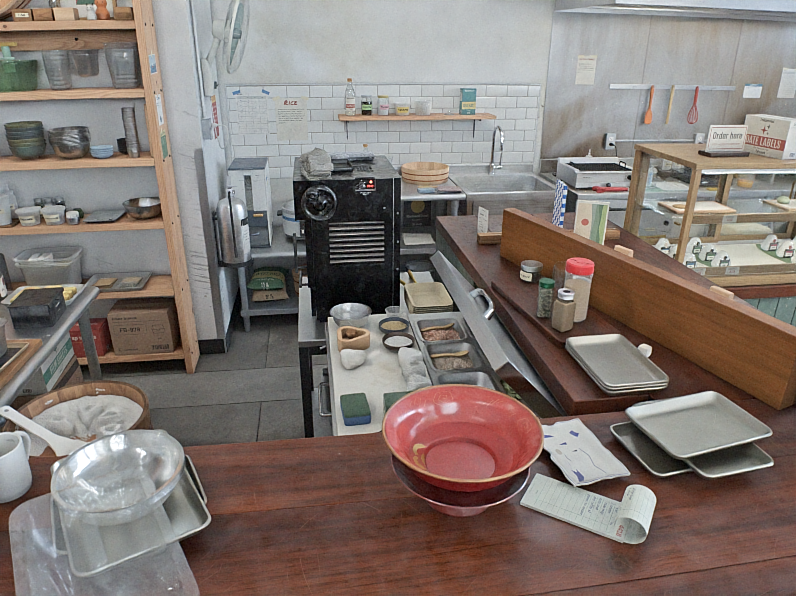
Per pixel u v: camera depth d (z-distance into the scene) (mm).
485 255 2144
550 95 4132
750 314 1271
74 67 2895
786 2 3260
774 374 1231
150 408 3077
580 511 960
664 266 2053
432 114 3983
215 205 3495
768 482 1029
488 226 2484
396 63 3909
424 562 871
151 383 3304
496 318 1802
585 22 3966
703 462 1046
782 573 845
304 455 1099
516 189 4266
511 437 1002
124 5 2820
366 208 2062
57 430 1482
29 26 2596
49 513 950
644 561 871
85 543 865
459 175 4206
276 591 821
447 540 911
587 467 1061
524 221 1972
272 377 3377
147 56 2720
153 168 3146
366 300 2202
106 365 3482
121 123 3033
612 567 861
